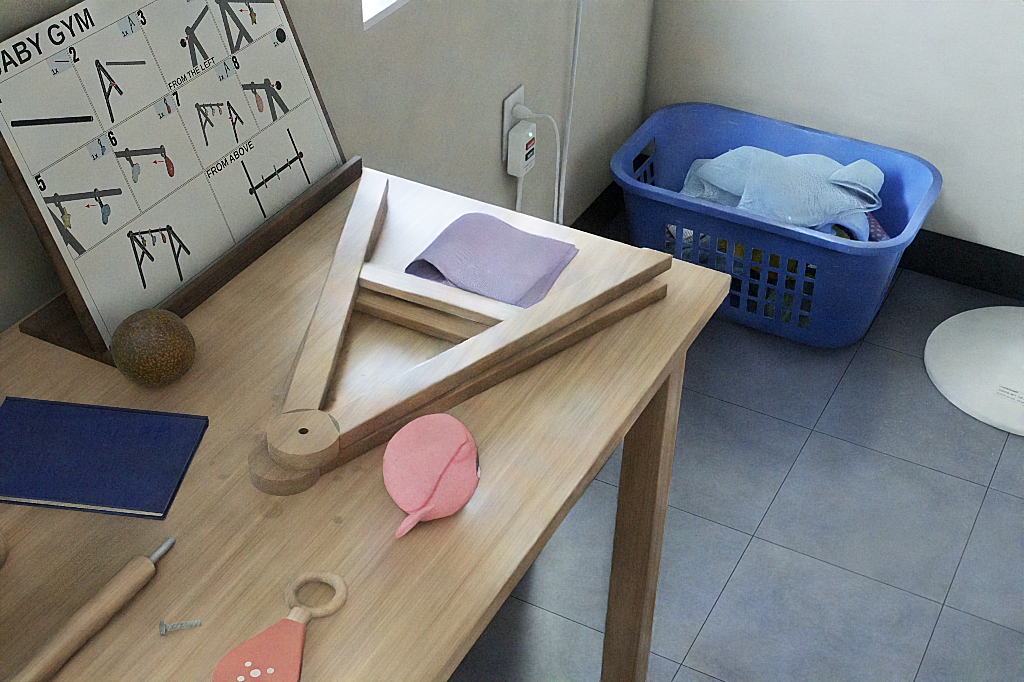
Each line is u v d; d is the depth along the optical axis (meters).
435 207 1.674
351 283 1.478
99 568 1.193
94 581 1.181
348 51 1.926
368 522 1.247
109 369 1.409
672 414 1.650
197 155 1.523
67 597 1.166
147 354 1.328
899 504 2.392
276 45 1.629
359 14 1.923
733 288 2.887
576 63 2.606
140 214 1.455
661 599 2.201
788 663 2.107
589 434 1.352
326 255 1.585
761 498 2.393
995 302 2.883
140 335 1.327
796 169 2.714
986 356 2.676
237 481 1.284
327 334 1.405
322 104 1.693
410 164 2.182
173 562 1.201
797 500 2.391
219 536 1.227
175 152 1.497
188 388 1.389
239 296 1.516
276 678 1.093
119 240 1.432
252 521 1.243
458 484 1.213
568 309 1.452
